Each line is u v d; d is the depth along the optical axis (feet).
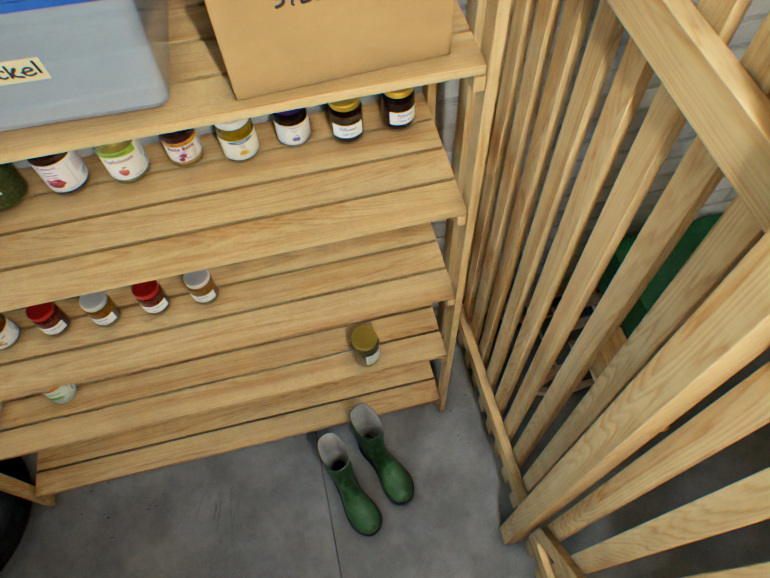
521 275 4.731
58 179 3.941
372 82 2.906
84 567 6.825
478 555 6.799
